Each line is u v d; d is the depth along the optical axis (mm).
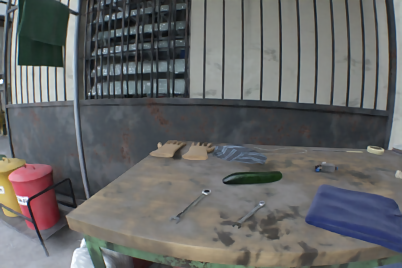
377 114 1048
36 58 815
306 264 301
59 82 1499
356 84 1120
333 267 315
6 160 1213
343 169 677
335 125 1137
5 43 1461
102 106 1384
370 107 1128
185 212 433
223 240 346
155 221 400
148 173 659
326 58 1128
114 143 1425
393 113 1021
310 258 297
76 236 1269
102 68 1433
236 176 575
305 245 314
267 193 529
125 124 1378
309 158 826
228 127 1260
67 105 1443
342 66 1117
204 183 597
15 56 1465
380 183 526
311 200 475
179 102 1263
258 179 578
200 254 331
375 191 479
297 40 1141
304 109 1156
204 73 1213
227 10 1177
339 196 444
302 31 1122
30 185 1019
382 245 265
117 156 1443
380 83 1079
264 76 1227
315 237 332
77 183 1584
